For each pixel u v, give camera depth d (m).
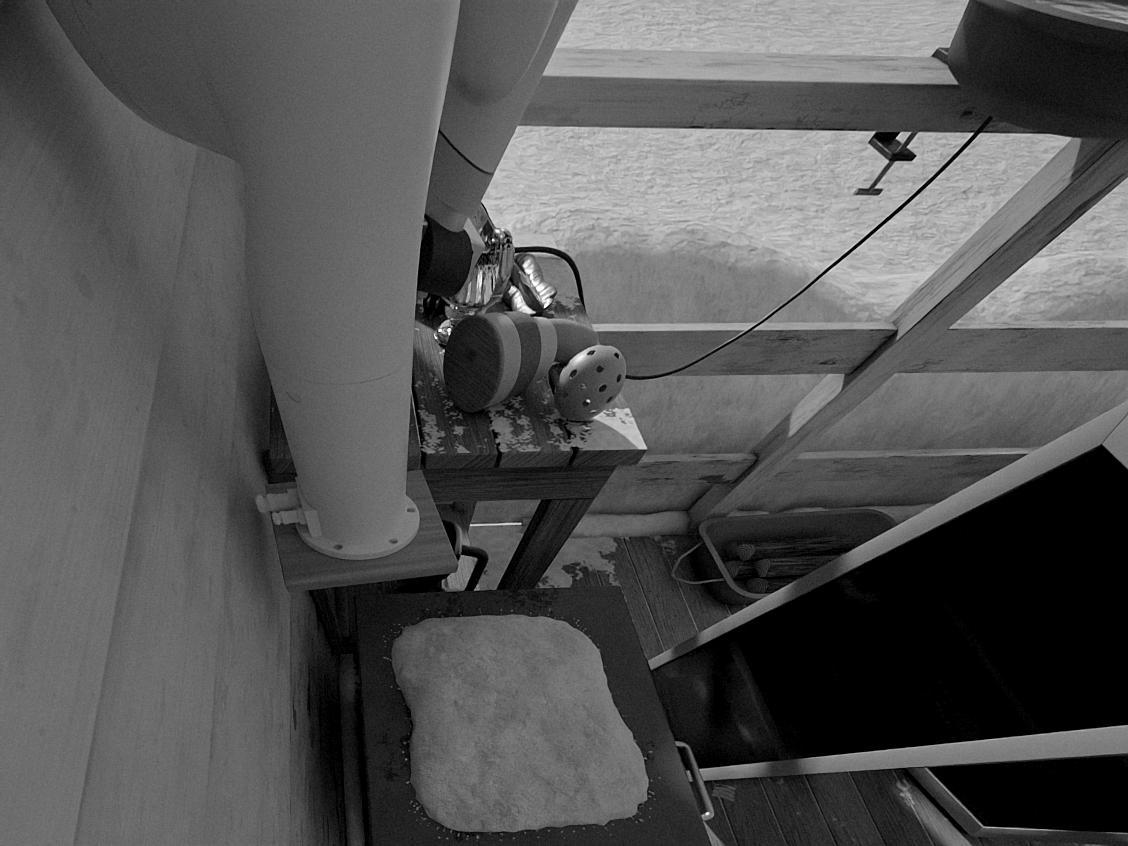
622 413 0.474
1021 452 1.156
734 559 1.346
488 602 0.603
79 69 0.191
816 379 1.084
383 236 0.170
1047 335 0.839
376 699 0.543
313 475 0.295
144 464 0.227
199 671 0.255
